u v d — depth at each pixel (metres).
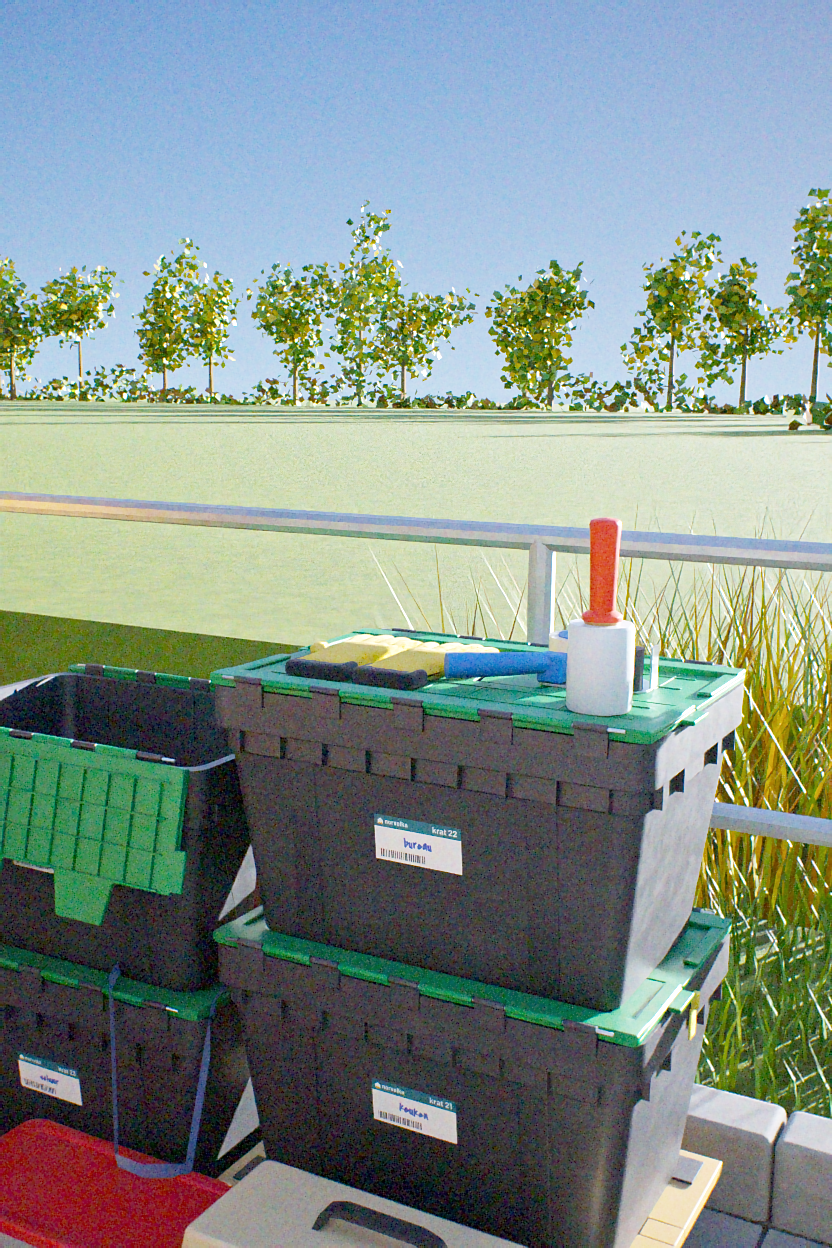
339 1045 1.723
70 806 1.819
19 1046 2.017
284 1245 1.545
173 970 1.875
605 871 1.514
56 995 1.934
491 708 1.539
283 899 1.761
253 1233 1.566
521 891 1.576
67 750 1.828
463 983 1.629
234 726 1.708
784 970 2.578
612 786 1.468
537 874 1.556
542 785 1.522
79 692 2.345
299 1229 1.575
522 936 1.593
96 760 1.803
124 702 2.301
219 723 1.721
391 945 1.693
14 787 1.868
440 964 1.663
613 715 1.545
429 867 1.631
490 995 1.598
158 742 2.270
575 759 1.485
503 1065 1.601
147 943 1.883
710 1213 1.982
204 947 1.873
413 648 1.814
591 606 1.544
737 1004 2.526
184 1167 1.817
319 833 1.701
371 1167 1.753
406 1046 1.653
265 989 1.746
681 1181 1.853
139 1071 1.898
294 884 1.744
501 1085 1.613
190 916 1.842
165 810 1.744
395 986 1.641
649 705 1.597
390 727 1.595
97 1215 1.738
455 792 1.584
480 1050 1.600
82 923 1.941
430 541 2.239
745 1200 1.970
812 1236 1.928
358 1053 1.711
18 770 1.867
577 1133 1.577
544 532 2.133
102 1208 1.753
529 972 1.599
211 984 1.915
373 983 1.662
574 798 1.505
